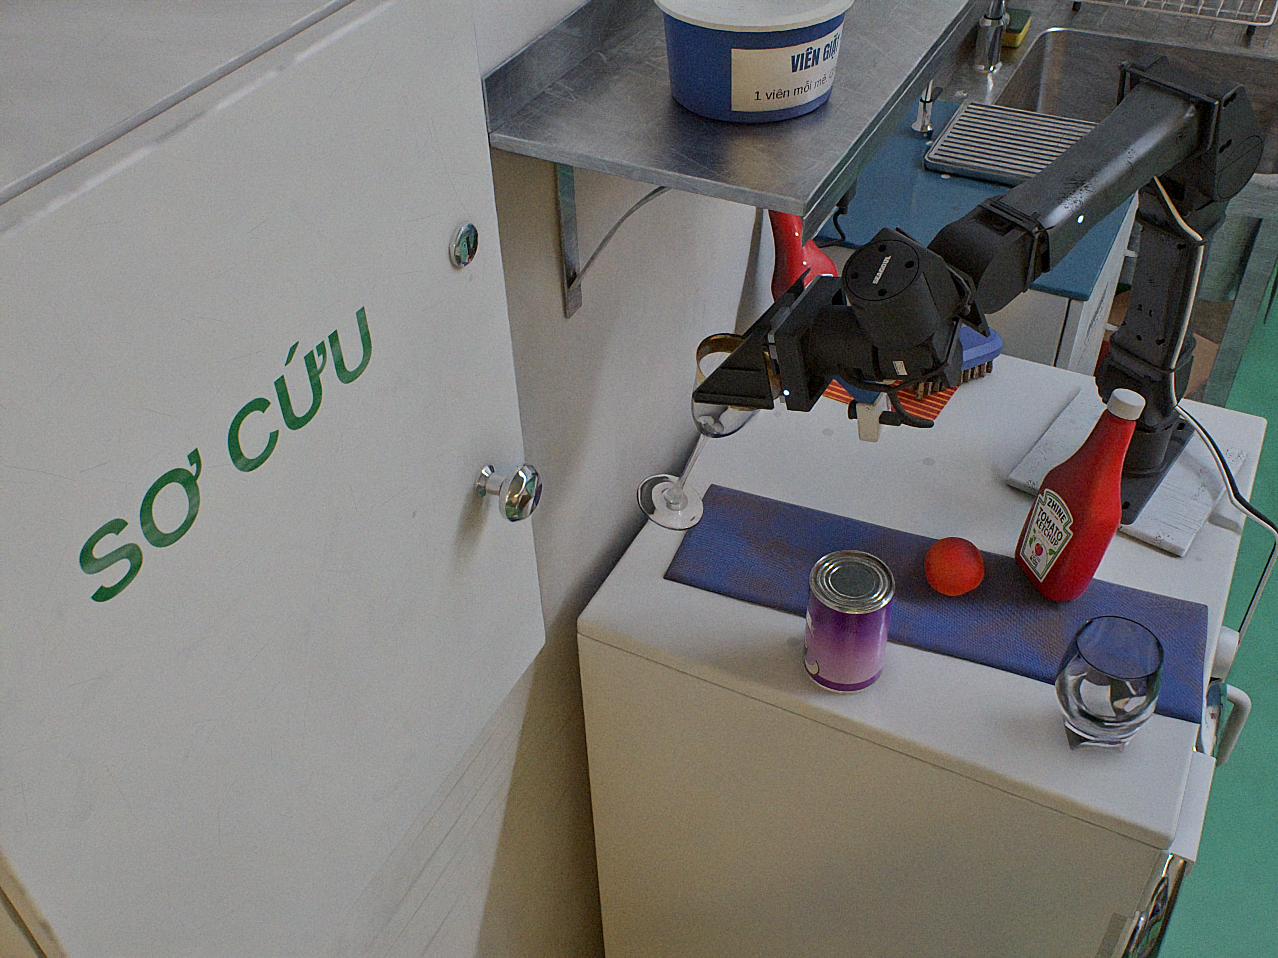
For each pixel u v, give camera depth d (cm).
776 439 141.9
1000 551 127.8
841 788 119.1
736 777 125.9
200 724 54.8
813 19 84.4
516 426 73.5
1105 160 99.2
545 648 126.3
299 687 60.9
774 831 128.6
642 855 143.8
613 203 111.8
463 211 62.0
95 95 46.1
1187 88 100.9
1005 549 127.9
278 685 59.3
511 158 94.2
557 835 144.9
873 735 112.2
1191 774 117.2
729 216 138.6
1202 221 110.0
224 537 52.7
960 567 119.9
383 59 53.3
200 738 55.1
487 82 87.4
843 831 123.1
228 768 57.6
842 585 110.0
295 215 51.0
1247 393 282.8
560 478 118.1
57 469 43.7
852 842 123.5
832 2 86.2
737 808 129.1
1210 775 117.1
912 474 136.9
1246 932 187.6
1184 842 112.0
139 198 43.6
